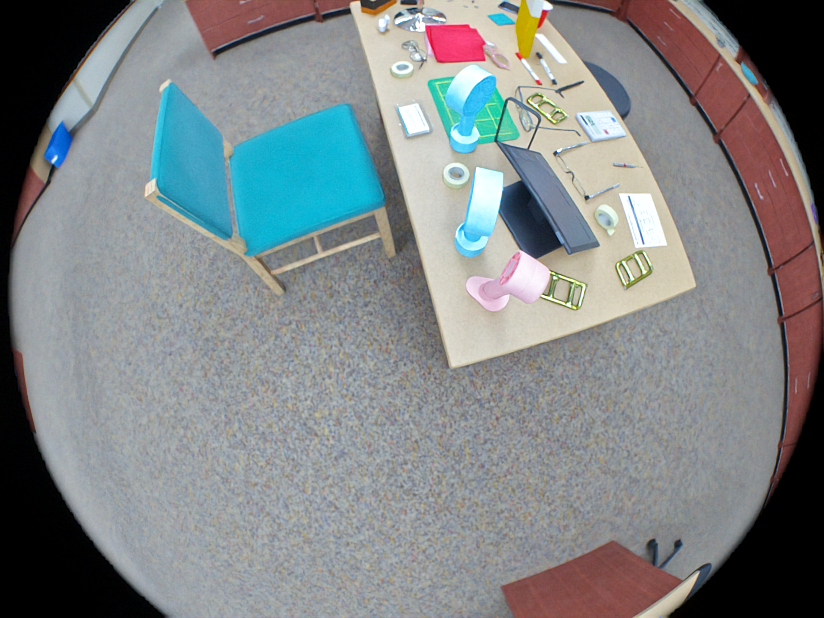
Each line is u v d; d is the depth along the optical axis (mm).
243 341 1466
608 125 833
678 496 1258
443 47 882
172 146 698
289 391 1419
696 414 1361
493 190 536
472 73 593
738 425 1321
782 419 1275
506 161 812
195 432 1365
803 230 977
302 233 1075
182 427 1368
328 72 1818
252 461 1345
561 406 1400
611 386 1413
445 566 1236
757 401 1343
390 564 1240
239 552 1225
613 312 728
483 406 1406
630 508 1268
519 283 553
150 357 1441
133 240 1589
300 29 1951
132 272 1545
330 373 1438
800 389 1034
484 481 1333
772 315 1468
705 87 1565
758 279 1526
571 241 639
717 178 1688
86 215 1651
